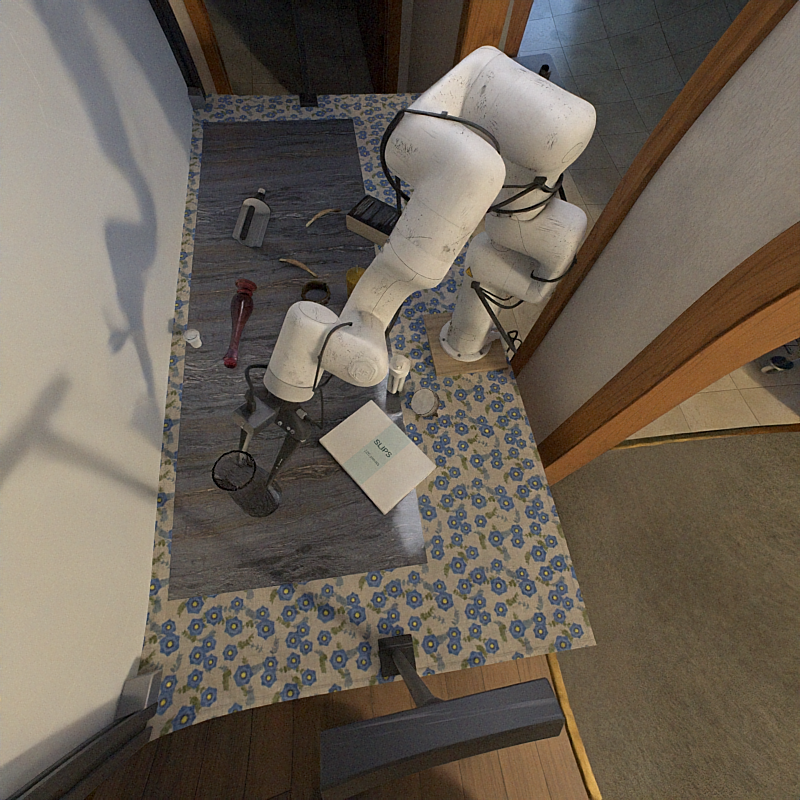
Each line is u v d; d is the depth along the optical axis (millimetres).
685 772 1334
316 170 1294
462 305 884
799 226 506
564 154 489
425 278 514
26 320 547
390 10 2219
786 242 514
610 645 1434
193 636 745
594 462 1720
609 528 1607
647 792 1306
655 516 1637
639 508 1647
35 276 573
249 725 1286
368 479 870
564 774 1293
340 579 800
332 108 1439
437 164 459
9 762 542
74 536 587
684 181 643
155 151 1026
